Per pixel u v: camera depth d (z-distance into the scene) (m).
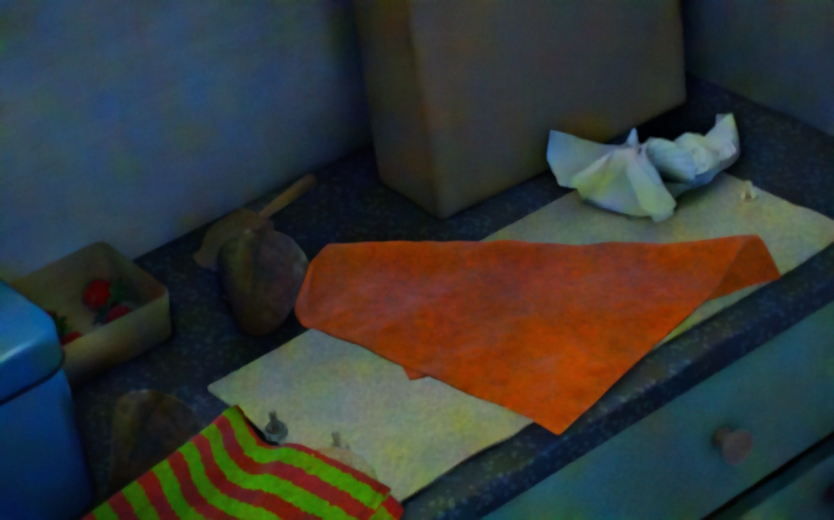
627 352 1.622
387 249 1.778
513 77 1.814
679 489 1.693
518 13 1.785
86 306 1.765
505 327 1.666
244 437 1.558
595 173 1.818
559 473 1.582
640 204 1.779
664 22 1.897
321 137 1.938
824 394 1.775
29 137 1.729
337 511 1.460
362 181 1.912
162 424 1.519
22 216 1.757
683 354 1.622
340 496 1.466
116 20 1.738
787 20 1.910
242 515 1.497
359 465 1.503
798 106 1.951
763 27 1.943
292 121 1.907
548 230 1.794
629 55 1.888
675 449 1.667
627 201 1.782
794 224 1.750
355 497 1.466
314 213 1.873
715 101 1.959
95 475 1.581
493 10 1.766
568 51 1.840
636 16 1.872
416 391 1.611
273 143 1.903
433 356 1.644
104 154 1.786
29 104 1.716
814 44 1.894
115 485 1.516
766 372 1.706
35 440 1.481
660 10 1.888
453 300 1.703
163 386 1.671
